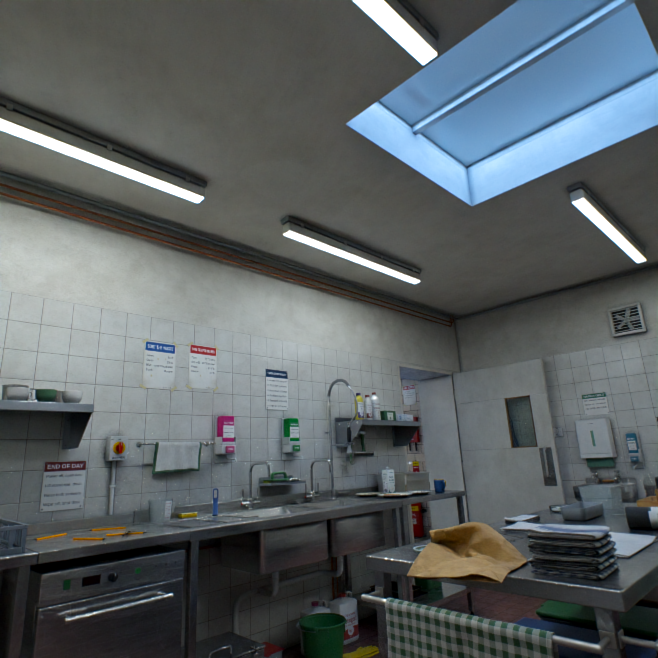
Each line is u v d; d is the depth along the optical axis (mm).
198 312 3222
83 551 1869
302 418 3660
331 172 2679
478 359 5361
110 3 1651
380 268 3779
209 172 2628
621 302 4412
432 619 1185
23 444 2355
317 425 3753
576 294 4710
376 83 2057
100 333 2736
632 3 2018
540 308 4946
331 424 3863
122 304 2865
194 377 3092
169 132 2300
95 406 2629
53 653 1738
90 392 2627
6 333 2409
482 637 1090
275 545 2622
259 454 3313
